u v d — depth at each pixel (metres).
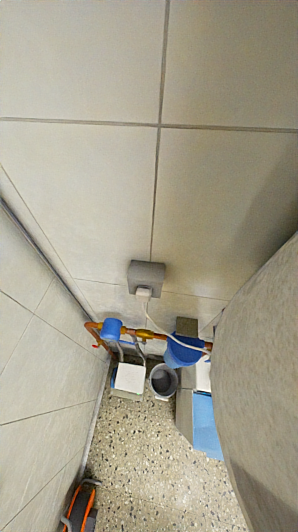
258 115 0.176
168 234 0.328
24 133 0.227
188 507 1.013
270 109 0.171
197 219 0.290
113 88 0.178
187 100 0.176
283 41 0.139
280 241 0.298
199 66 0.156
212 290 0.466
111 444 1.170
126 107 0.188
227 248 0.332
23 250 0.413
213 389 0.203
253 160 0.208
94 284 0.558
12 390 0.437
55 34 0.155
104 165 0.243
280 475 0.103
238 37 0.141
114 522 0.984
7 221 0.360
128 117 0.195
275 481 0.107
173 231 0.320
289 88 0.158
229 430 0.162
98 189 0.275
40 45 0.162
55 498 0.789
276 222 0.270
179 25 0.141
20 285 0.418
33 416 0.541
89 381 1.062
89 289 0.596
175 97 0.175
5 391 0.415
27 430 0.519
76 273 0.518
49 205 0.320
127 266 0.440
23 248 0.412
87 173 0.257
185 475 1.086
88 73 0.172
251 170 0.217
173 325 0.757
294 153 0.196
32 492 0.591
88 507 0.884
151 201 0.277
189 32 0.143
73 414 0.872
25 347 0.464
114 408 1.282
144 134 0.205
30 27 0.155
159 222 0.308
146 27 0.144
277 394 0.107
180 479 1.076
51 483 0.727
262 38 0.139
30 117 0.211
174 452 1.145
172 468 1.103
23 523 0.562
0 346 0.384
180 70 0.160
